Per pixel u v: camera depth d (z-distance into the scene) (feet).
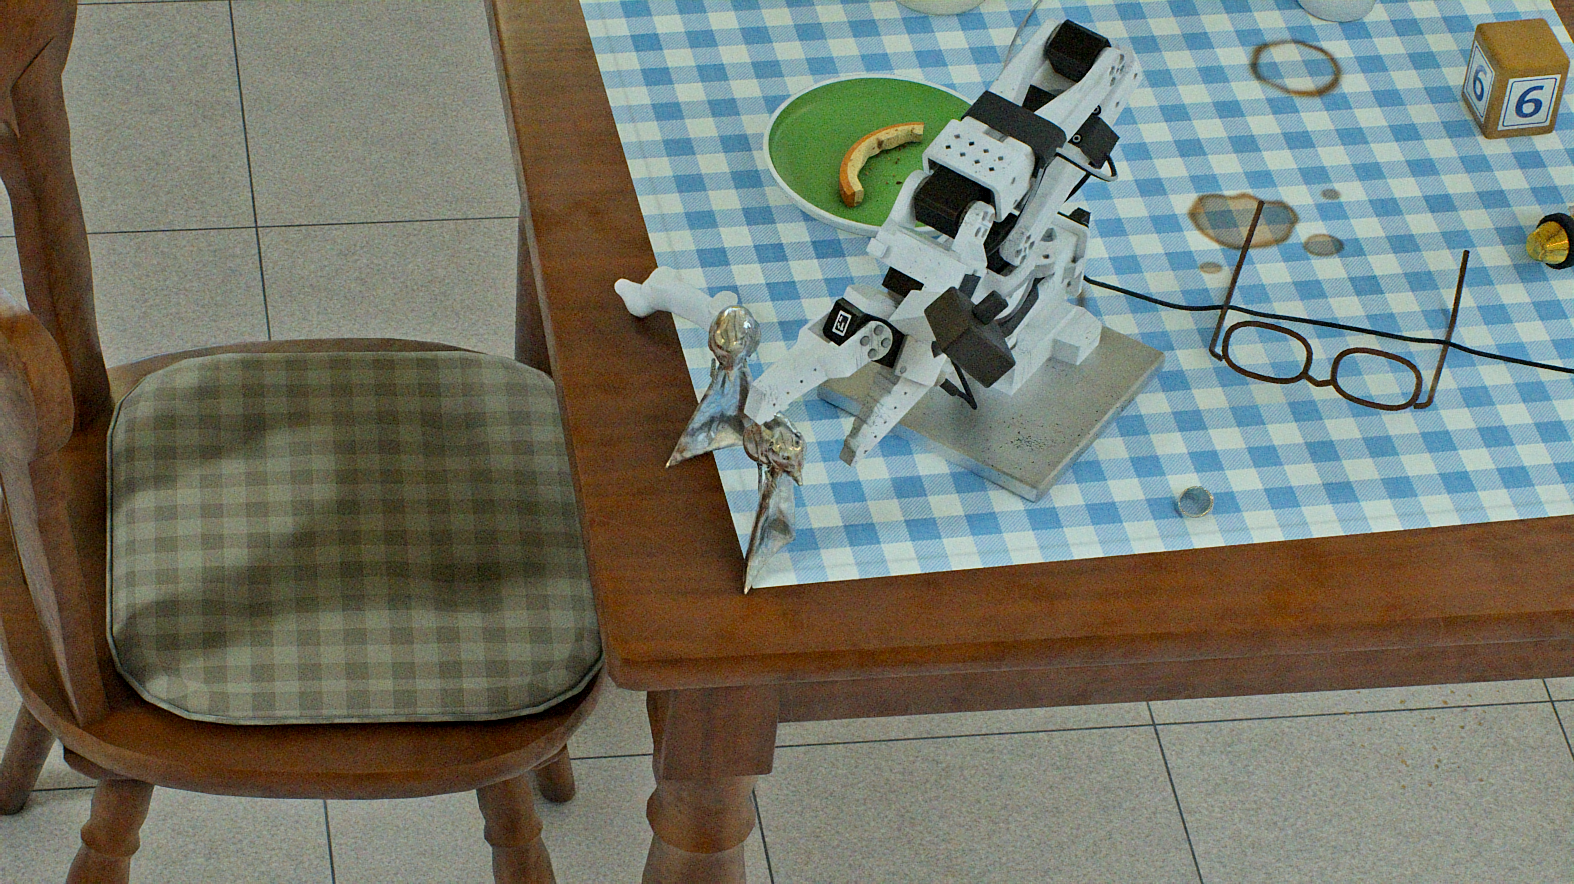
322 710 9.627
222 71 13.701
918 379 8.628
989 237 8.757
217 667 9.664
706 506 8.843
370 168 13.421
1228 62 10.029
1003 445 8.977
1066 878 11.562
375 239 13.185
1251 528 8.922
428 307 12.984
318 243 13.151
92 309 10.230
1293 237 9.598
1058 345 9.160
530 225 9.471
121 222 13.149
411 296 13.013
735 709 8.842
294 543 9.946
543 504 10.114
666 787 9.036
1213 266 9.506
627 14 9.980
